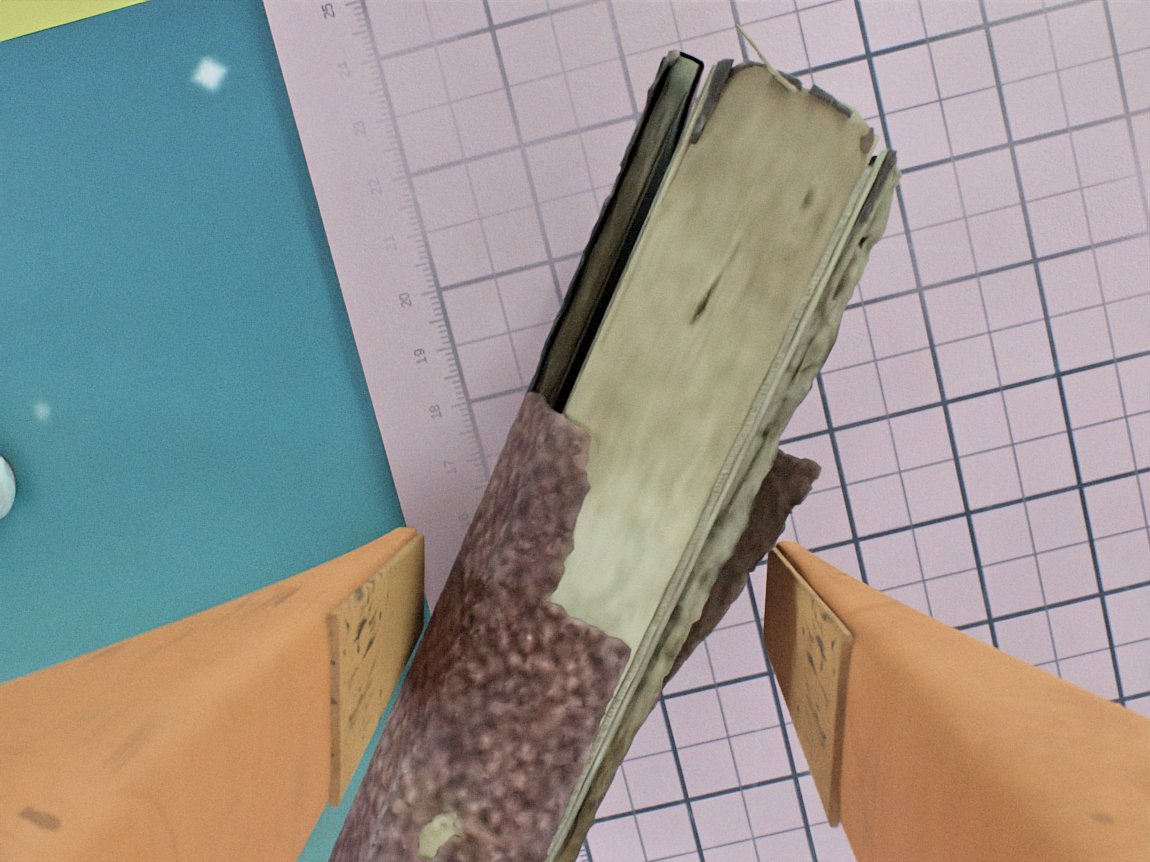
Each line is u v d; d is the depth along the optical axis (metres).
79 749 0.063
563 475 0.119
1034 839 0.059
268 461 0.221
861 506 0.216
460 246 0.212
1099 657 0.218
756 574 0.218
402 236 0.212
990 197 0.208
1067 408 0.212
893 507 0.216
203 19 0.210
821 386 0.213
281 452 0.220
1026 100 0.206
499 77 0.208
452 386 0.215
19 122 0.214
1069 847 0.056
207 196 0.215
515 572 0.121
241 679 0.081
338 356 0.218
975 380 0.212
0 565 0.225
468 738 0.123
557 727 0.122
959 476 0.215
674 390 0.118
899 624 0.101
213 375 0.219
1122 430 0.213
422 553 0.148
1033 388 0.212
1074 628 0.218
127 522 0.223
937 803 0.074
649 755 0.223
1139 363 0.211
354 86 0.209
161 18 0.211
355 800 0.136
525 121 0.209
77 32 0.211
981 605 0.218
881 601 0.111
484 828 0.124
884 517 0.216
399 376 0.215
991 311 0.211
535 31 0.207
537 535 0.120
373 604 0.118
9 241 0.217
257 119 0.212
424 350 0.215
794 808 0.224
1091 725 0.073
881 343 0.212
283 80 0.211
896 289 0.211
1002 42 0.204
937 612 0.218
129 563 0.224
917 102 0.206
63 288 0.218
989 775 0.067
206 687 0.077
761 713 0.222
